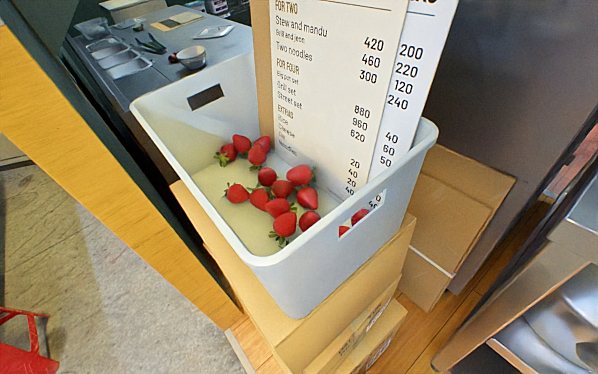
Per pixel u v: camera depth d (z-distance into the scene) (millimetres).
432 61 266
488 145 509
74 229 1751
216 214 253
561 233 293
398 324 674
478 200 571
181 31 1397
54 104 361
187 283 707
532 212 1106
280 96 486
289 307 313
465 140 539
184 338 1206
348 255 328
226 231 238
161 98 466
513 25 388
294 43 405
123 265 1512
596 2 318
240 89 548
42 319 1359
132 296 1377
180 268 663
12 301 1452
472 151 540
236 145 557
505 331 503
